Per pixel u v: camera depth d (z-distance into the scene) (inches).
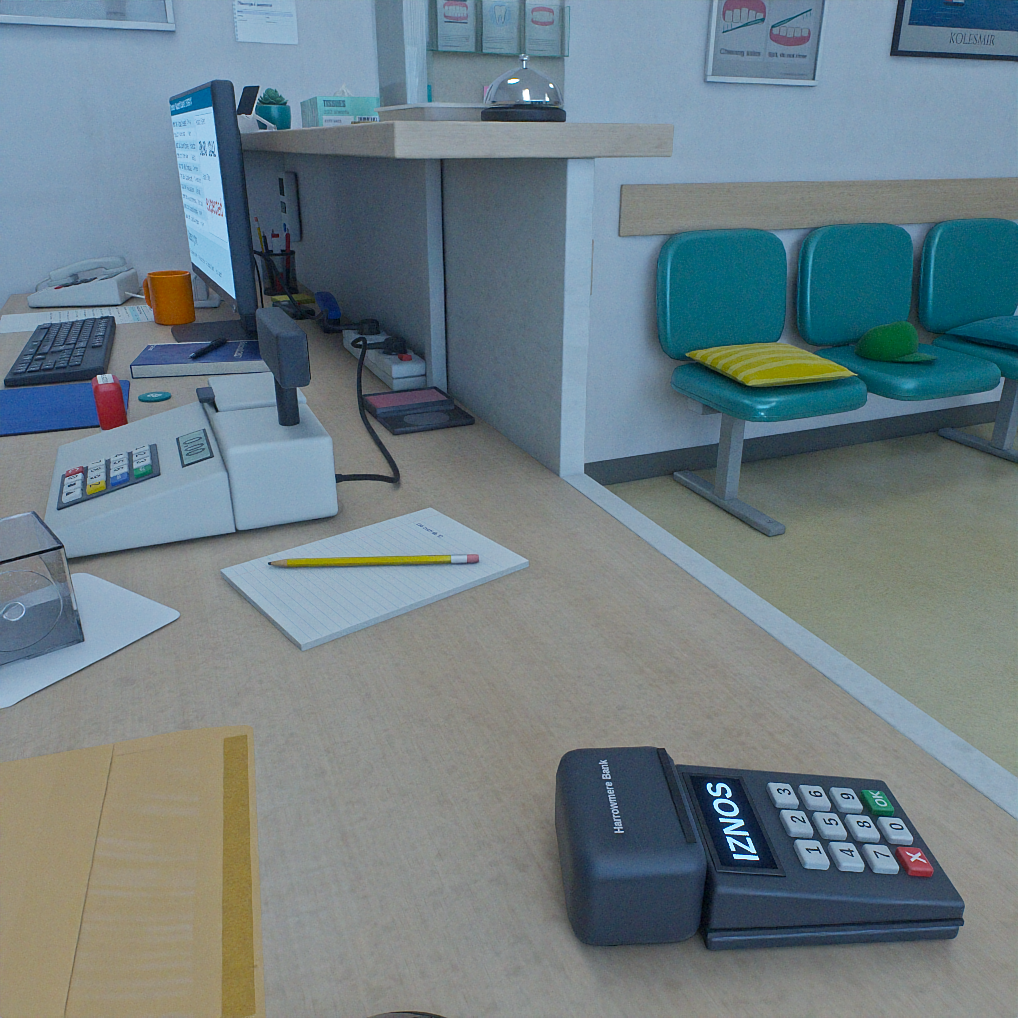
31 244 80.30
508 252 37.93
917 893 14.87
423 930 15.42
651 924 14.56
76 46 76.34
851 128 111.43
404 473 36.78
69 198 80.20
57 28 75.36
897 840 15.93
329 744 20.19
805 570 92.75
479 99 91.17
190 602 26.43
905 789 18.80
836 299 114.21
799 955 14.95
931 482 116.94
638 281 107.05
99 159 80.04
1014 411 123.53
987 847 17.25
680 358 107.22
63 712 21.31
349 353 57.82
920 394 101.62
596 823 14.84
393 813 18.11
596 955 14.94
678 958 14.89
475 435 41.59
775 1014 13.94
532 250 35.62
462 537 30.25
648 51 97.12
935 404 135.86
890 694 22.04
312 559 28.01
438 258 45.51
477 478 36.24
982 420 141.24
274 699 21.82
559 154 31.08
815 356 100.86
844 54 107.17
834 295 113.92
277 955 14.94
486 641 24.37
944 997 14.22
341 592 26.54
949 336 121.99
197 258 65.01
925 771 19.34
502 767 19.45
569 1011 13.98
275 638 24.51
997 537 100.59
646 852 14.30
